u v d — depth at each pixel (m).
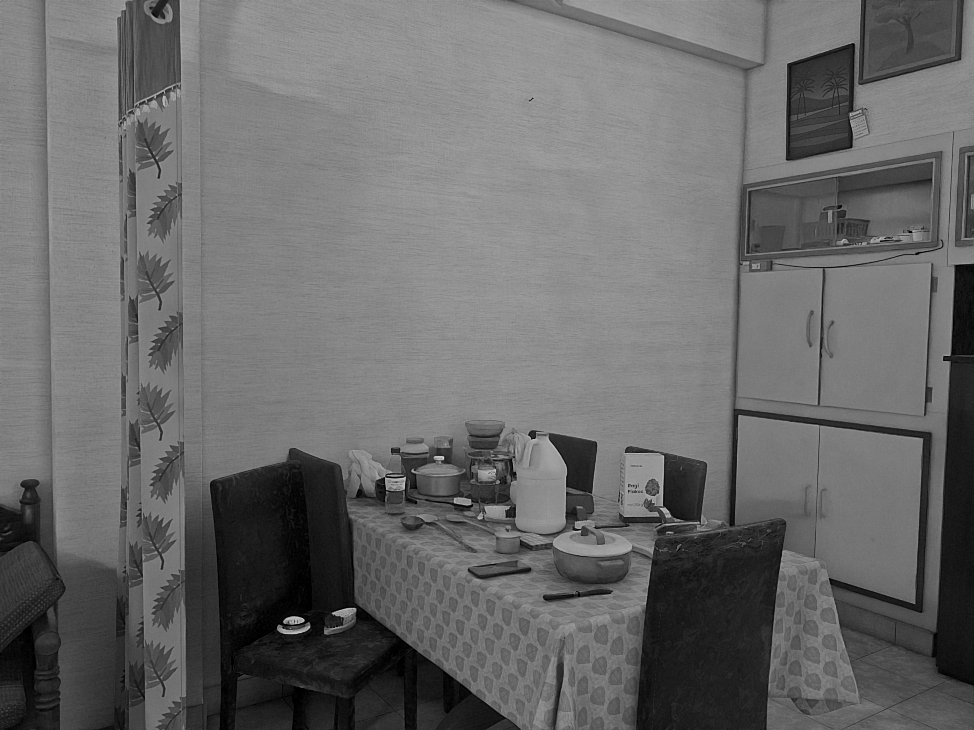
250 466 2.759
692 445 4.000
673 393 3.903
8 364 2.342
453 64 3.115
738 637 1.812
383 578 2.329
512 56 3.267
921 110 3.327
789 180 3.839
